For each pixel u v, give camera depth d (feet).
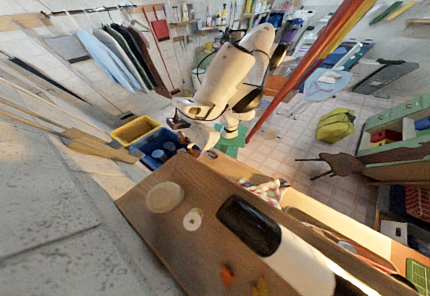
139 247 0.566
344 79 3.709
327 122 5.366
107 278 0.378
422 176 3.133
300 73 2.210
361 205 3.801
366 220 3.553
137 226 0.646
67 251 0.377
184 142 1.119
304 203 1.724
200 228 0.626
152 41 5.055
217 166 2.185
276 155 5.150
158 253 0.573
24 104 1.389
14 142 0.681
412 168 3.109
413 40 5.726
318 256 0.428
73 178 0.737
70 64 3.865
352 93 7.766
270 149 5.366
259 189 1.827
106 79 4.799
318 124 5.998
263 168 4.803
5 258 0.295
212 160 2.272
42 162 0.674
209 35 6.865
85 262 0.381
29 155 0.661
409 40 5.781
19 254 0.317
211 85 0.688
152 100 7.069
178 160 0.901
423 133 3.553
